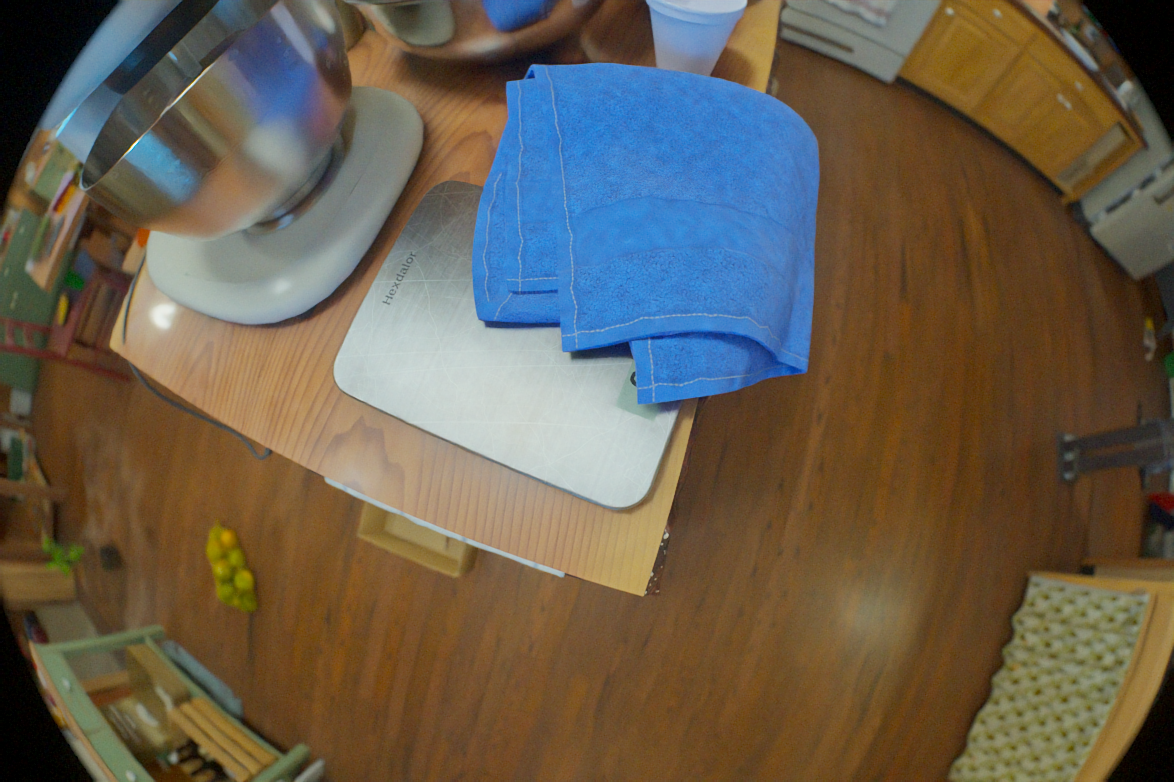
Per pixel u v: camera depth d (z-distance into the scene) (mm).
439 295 256
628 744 1028
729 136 257
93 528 1122
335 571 1124
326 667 1065
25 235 768
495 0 201
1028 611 935
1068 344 1232
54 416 1236
